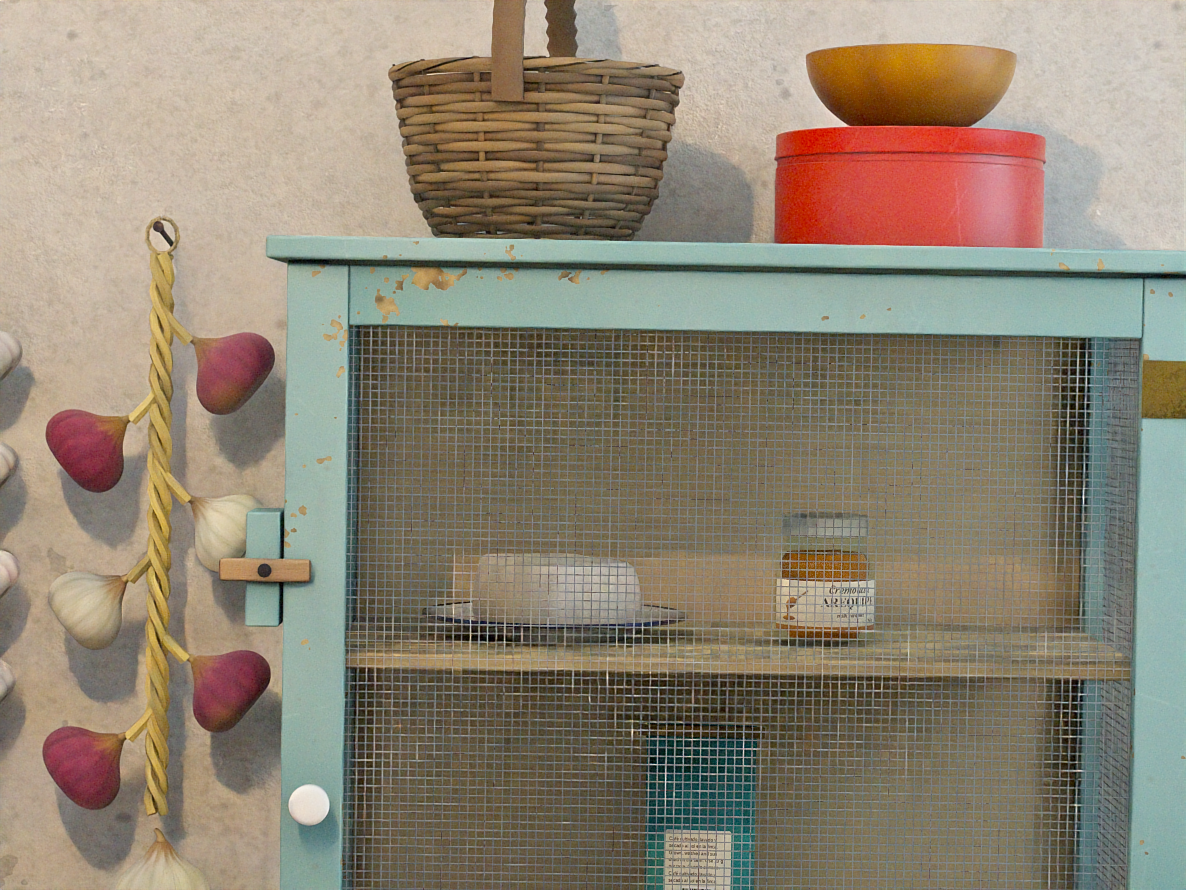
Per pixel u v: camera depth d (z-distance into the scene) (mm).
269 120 2258
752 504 2261
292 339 1952
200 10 2254
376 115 2258
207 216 2260
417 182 2071
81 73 2255
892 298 1954
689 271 1953
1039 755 2271
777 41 2259
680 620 2093
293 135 2258
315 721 1961
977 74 2048
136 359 2264
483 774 2267
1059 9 2260
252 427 2266
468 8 2256
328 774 1963
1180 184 2266
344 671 1965
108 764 2190
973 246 2023
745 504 2261
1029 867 2274
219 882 2279
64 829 2277
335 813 1964
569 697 2265
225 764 2276
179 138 2258
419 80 2024
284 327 2264
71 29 2254
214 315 2263
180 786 2276
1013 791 2271
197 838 2278
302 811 1935
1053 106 2263
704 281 1953
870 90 2059
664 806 2187
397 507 2259
